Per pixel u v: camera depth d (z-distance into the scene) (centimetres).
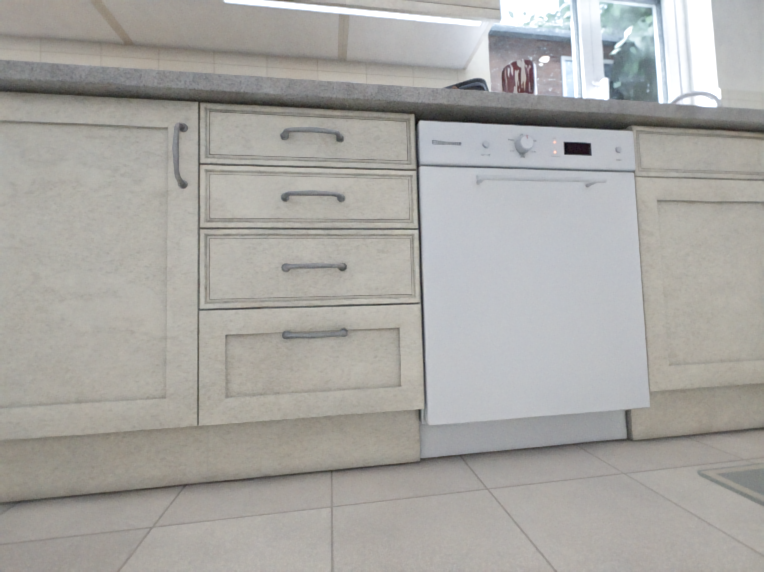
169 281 73.8
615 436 95.0
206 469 78.2
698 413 97.6
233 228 77.3
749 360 94.8
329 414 77.0
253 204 77.4
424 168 82.9
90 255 72.6
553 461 84.4
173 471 77.2
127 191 74.4
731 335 94.5
